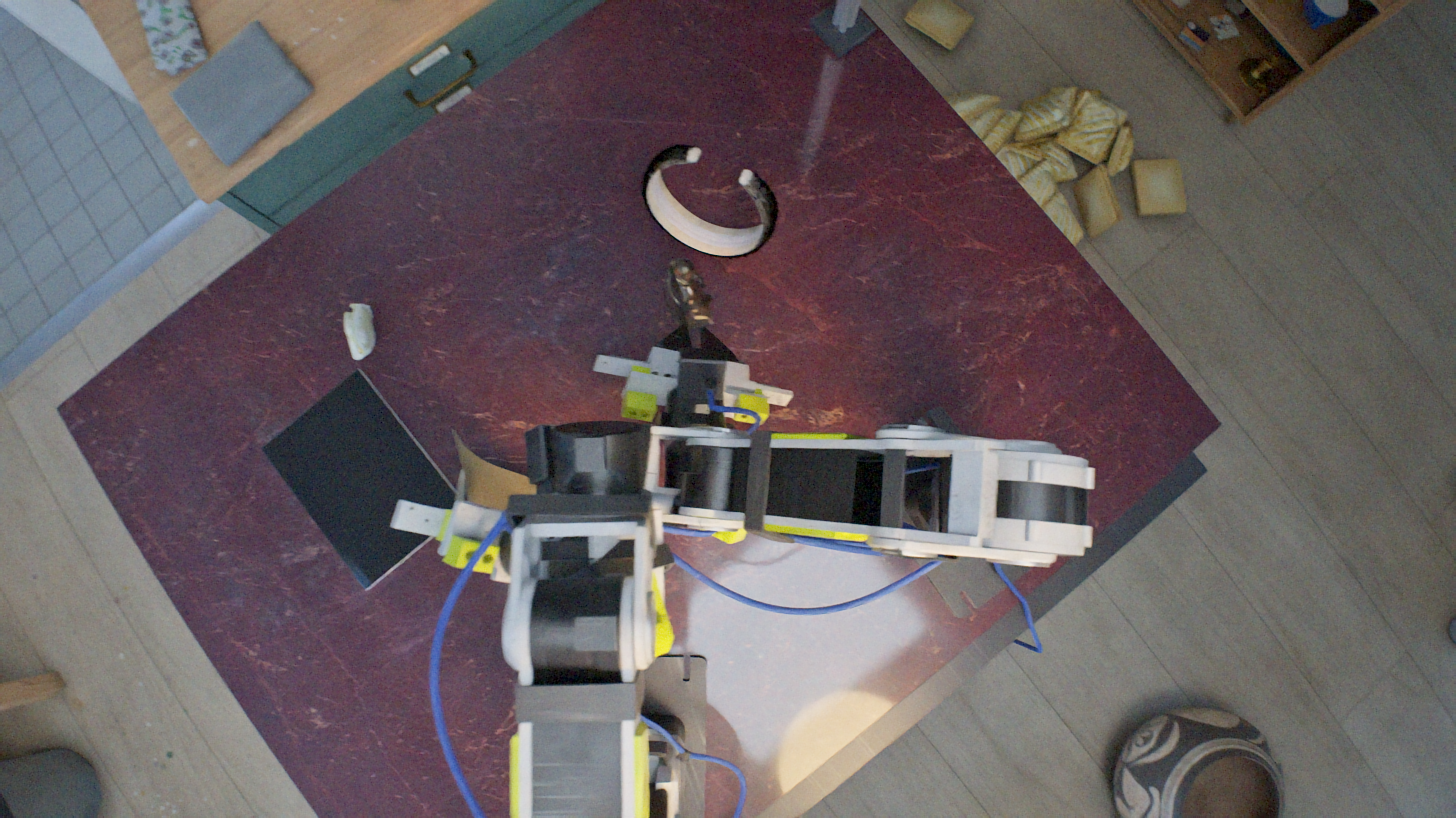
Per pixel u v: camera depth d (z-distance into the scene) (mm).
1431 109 1846
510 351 929
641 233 951
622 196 957
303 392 920
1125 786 1430
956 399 927
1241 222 1792
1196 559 1685
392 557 890
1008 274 949
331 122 1030
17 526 1663
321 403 913
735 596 636
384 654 881
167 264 1750
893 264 949
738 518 606
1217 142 1819
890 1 1856
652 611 463
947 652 888
